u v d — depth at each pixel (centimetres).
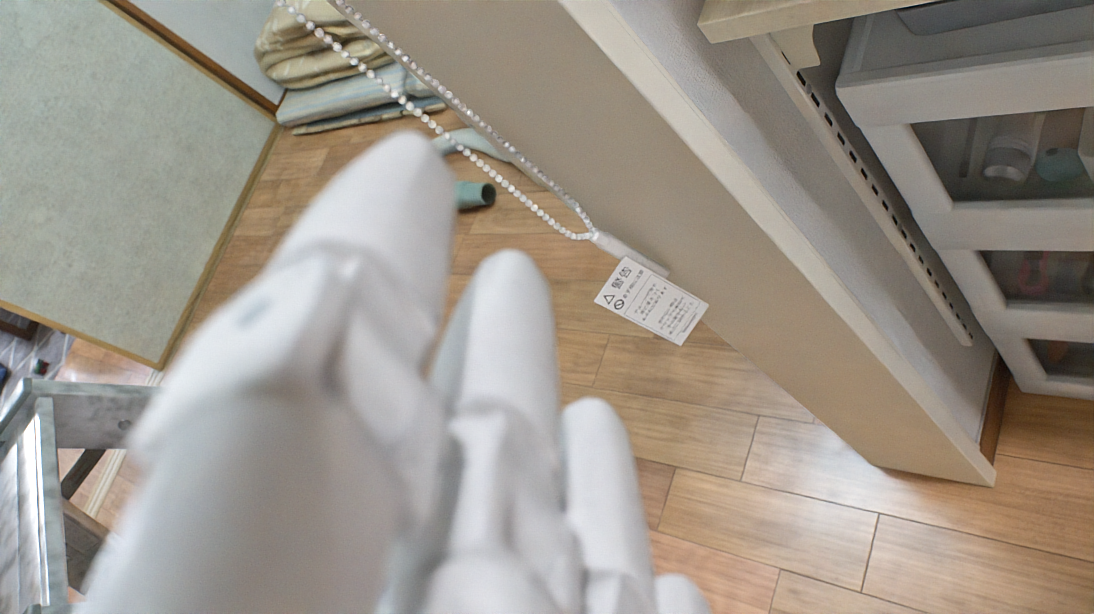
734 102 55.3
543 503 6.8
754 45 56.6
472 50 47.8
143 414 111.5
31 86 233.2
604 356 148.7
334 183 7.3
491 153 191.3
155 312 262.0
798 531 112.8
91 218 246.8
